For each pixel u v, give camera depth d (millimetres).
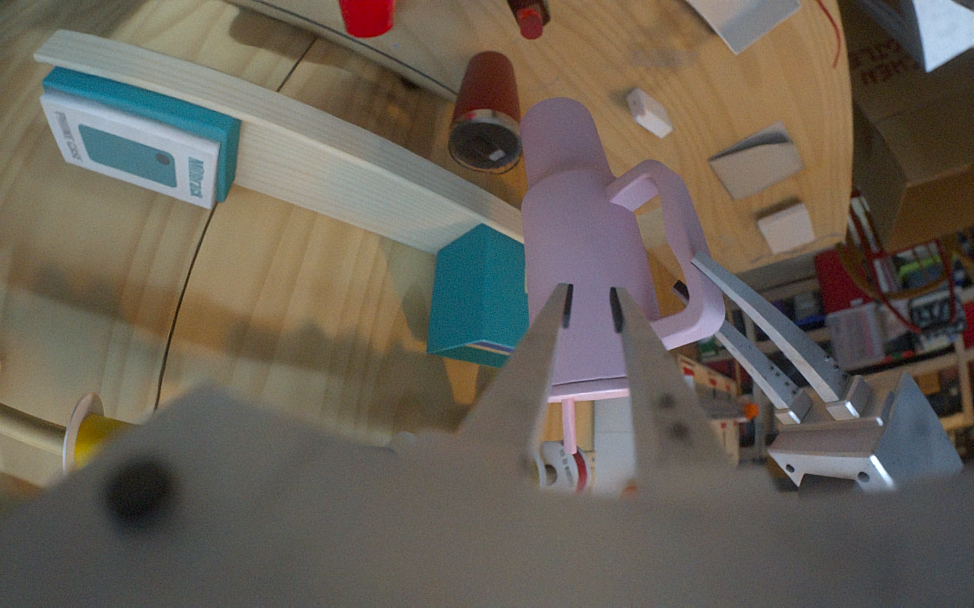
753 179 512
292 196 294
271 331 274
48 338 139
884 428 61
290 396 272
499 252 318
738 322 3050
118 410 172
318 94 348
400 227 347
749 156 454
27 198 127
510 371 62
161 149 163
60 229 153
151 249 213
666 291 924
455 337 315
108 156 155
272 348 271
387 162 244
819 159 415
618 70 390
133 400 183
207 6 254
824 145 381
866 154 468
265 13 304
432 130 457
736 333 141
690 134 473
